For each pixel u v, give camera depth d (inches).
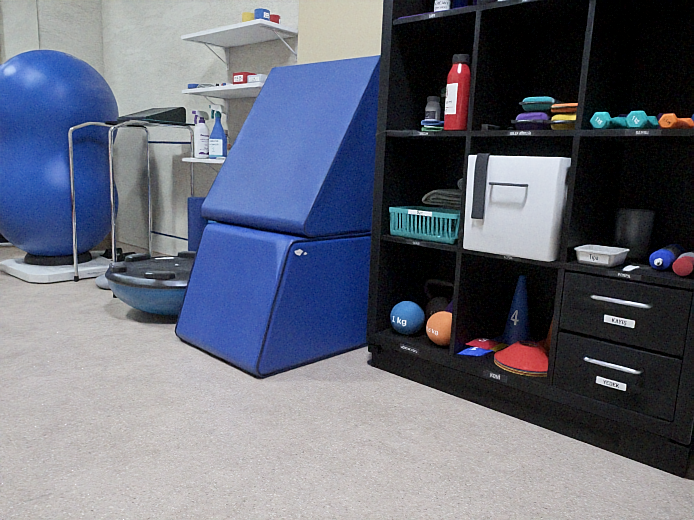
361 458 52.83
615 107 60.69
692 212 61.13
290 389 67.99
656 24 61.67
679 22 60.22
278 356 72.18
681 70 60.52
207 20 118.17
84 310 97.96
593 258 55.09
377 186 71.46
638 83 63.43
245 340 72.56
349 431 58.02
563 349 57.44
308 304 74.91
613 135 52.14
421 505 45.97
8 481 46.92
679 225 62.09
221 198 85.20
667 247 56.28
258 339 70.58
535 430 60.14
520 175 57.39
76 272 119.00
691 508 47.38
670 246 57.10
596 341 55.12
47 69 115.55
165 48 130.16
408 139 73.46
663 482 51.16
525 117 61.04
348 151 76.43
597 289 54.55
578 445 57.29
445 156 80.81
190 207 111.52
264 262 73.36
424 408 64.32
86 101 118.89
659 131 49.56
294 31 97.80
